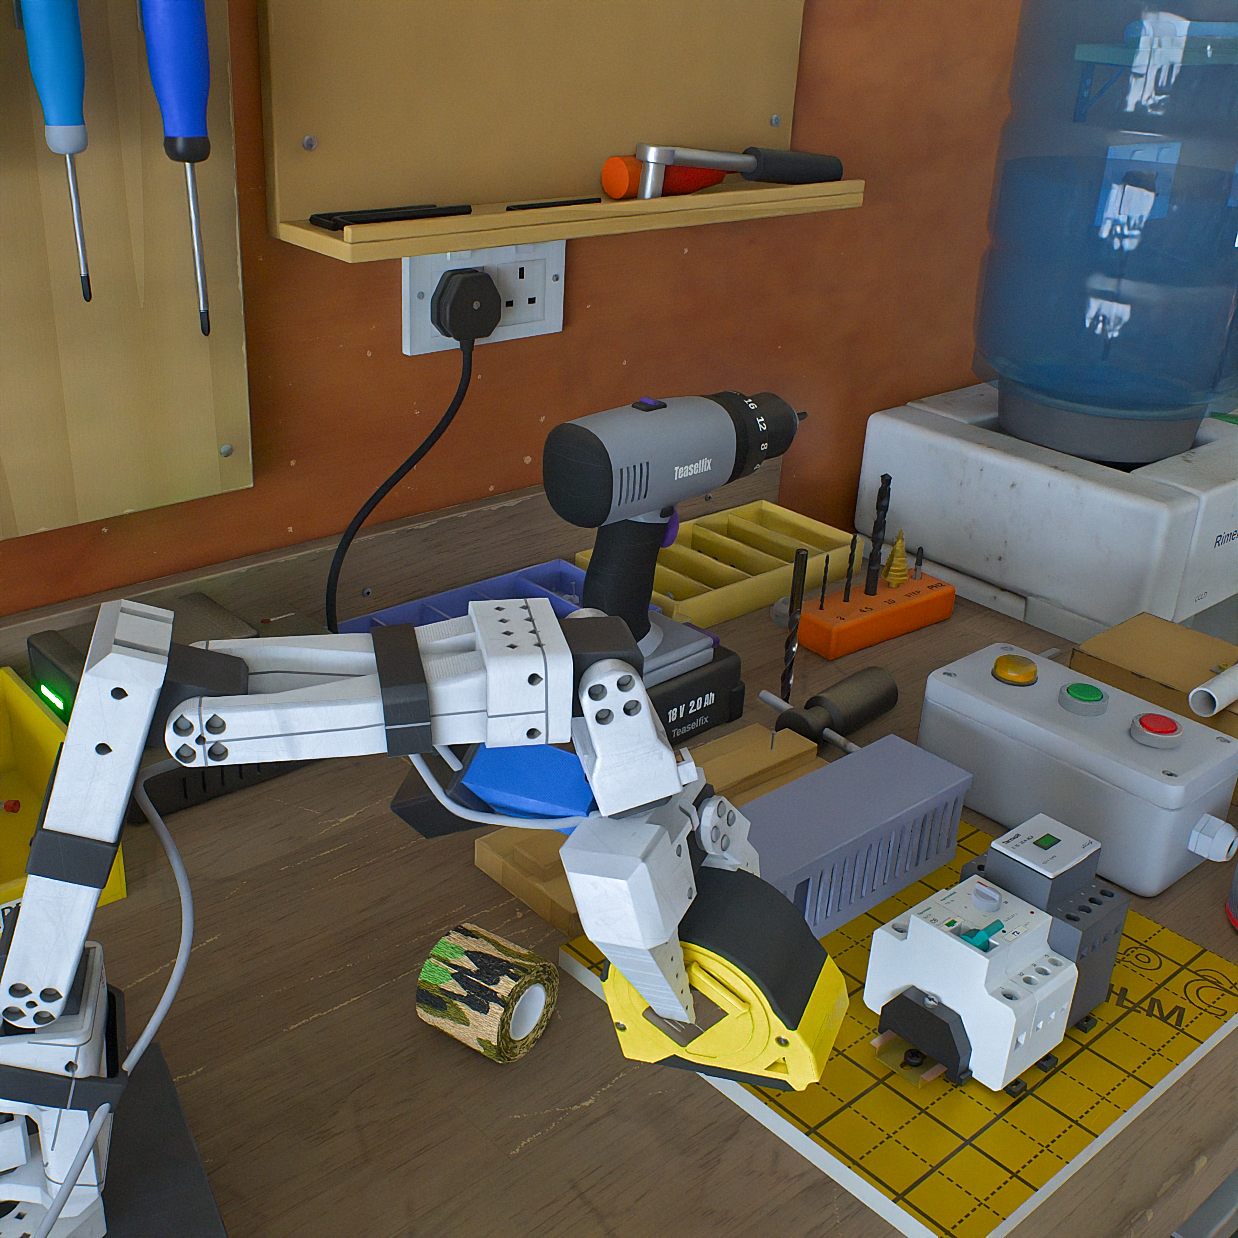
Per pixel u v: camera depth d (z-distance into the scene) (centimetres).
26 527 88.3
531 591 116.5
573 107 107.2
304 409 102.3
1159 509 123.6
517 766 54.8
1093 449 134.7
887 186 137.5
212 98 86.8
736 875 59.0
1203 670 100.0
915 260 144.6
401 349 106.2
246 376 94.9
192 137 82.2
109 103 82.8
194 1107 66.9
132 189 85.5
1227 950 82.0
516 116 104.0
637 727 49.3
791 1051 57.5
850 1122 66.7
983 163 146.6
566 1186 63.9
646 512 91.3
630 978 55.4
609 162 108.6
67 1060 50.0
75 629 89.0
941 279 148.7
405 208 98.6
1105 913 70.6
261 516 103.0
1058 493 130.1
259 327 97.7
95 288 86.0
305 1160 64.4
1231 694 93.9
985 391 153.2
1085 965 71.0
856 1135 65.9
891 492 144.1
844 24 125.9
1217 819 85.8
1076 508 129.1
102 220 84.9
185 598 93.8
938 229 145.4
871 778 83.0
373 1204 62.4
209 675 47.5
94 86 81.9
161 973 75.3
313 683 50.4
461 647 50.3
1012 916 69.9
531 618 50.3
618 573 92.7
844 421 145.9
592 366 119.7
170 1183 58.2
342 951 77.7
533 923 80.8
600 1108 68.2
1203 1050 73.4
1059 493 130.0
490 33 100.2
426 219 92.2
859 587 118.9
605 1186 64.0
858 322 141.8
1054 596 133.1
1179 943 80.4
